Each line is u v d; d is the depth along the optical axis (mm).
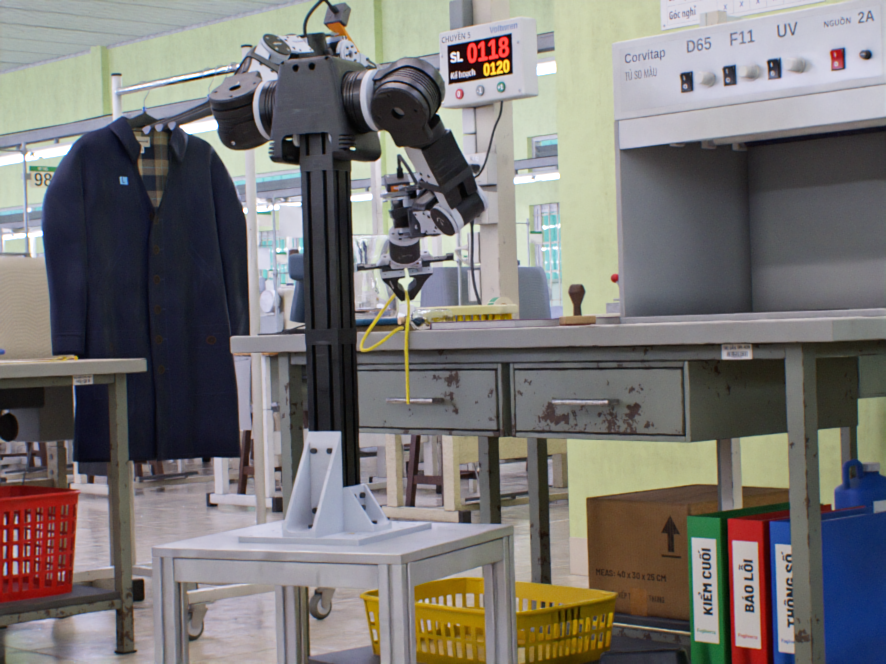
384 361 3503
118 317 5371
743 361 3067
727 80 3127
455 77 4149
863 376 4368
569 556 6489
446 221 3051
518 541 6991
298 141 3023
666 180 3398
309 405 3023
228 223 5637
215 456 5563
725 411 3032
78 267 5245
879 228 3352
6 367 4497
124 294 5381
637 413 3047
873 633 3040
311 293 3027
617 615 4120
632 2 5791
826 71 2988
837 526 2979
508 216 4157
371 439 8916
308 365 3023
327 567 2815
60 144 12262
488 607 3096
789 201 3495
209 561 2909
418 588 3852
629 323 3303
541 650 3686
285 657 3277
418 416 3435
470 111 4182
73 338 5238
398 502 7833
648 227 3361
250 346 3714
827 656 2953
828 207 3431
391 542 2910
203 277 5562
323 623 5165
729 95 3130
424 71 2944
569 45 5989
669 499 4134
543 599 3780
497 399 3287
